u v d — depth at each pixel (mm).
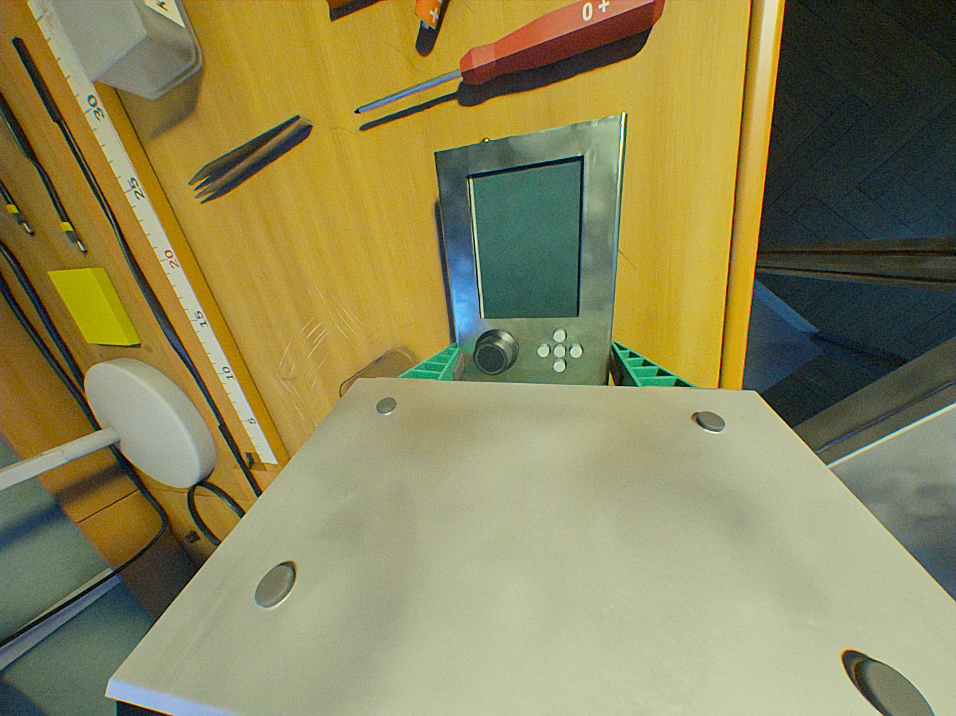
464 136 146
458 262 142
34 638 334
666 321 151
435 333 191
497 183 127
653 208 135
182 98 182
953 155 646
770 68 111
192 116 185
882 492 232
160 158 203
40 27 178
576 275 131
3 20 184
